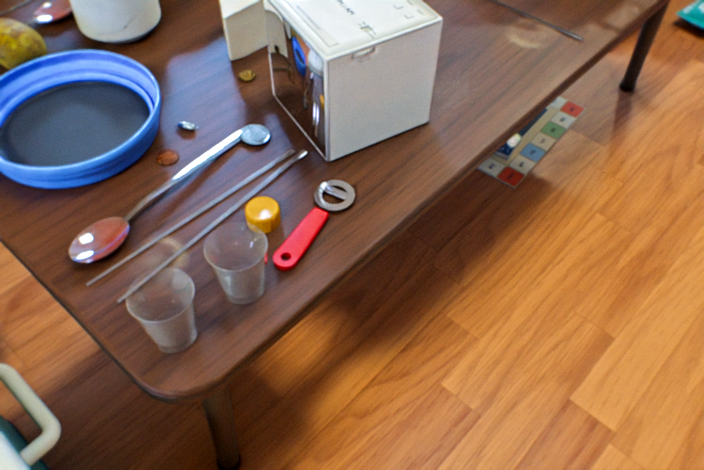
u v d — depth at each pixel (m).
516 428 0.833
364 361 0.889
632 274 0.987
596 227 1.044
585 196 1.086
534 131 1.181
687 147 1.163
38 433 0.819
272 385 0.865
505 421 0.838
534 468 0.801
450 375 0.878
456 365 0.887
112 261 0.579
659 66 1.310
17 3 0.830
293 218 0.613
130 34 0.760
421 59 0.626
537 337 0.916
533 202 1.075
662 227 1.046
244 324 0.541
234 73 0.748
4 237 0.595
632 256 1.008
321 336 0.912
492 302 0.952
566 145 1.162
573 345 0.909
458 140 0.684
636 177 1.115
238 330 0.537
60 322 0.920
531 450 0.815
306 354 0.894
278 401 0.851
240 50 0.757
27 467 0.477
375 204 0.626
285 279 0.570
